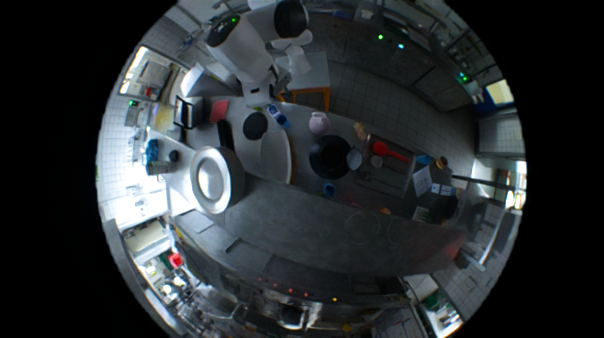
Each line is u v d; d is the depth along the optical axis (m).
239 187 0.415
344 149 0.514
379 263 0.453
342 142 0.522
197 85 0.979
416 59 0.767
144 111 0.853
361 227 0.444
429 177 0.727
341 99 1.593
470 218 0.432
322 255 0.472
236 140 0.859
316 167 0.542
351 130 0.774
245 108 0.829
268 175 0.812
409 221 0.423
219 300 1.396
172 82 1.913
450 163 1.457
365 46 0.980
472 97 0.515
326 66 0.801
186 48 0.834
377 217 0.434
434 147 1.486
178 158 0.517
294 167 0.834
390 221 0.430
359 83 1.535
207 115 0.871
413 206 0.773
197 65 0.884
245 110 0.830
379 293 1.069
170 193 2.201
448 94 0.881
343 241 0.457
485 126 0.829
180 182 0.531
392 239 0.436
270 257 1.462
